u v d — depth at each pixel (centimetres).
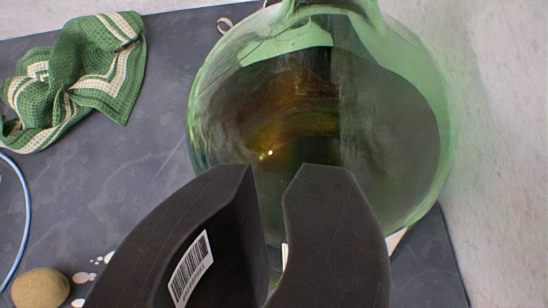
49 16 57.6
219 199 12.8
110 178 45.9
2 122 46.9
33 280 35.5
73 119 47.7
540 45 24.1
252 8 58.7
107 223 43.2
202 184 13.8
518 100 27.4
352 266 9.7
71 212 44.0
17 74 54.3
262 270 17.0
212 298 13.1
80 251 41.7
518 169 28.4
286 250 27.6
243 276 14.5
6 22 57.2
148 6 58.9
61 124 46.8
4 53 57.5
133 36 51.6
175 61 54.2
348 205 12.0
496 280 32.9
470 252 37.3
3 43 58.7
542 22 23.5
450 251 39.8
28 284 35.2
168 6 59.4
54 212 44.1
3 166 47.5
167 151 47.3
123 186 45.3
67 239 42.5
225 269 13.4
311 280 9.5
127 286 9.9
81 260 41.3
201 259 12.1
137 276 10.1
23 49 57.6
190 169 46.0
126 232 42.6
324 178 13.5
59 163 47.3
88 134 49.1
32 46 57.8
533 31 24.5
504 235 31.1
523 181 27.9
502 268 31.8
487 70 30.9
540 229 26.4
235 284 14.2
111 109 48.6
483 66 31.3
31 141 46.0
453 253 41.2
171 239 11.2
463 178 37.3
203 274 12.4
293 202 12.3
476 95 33.1
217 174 14.4
